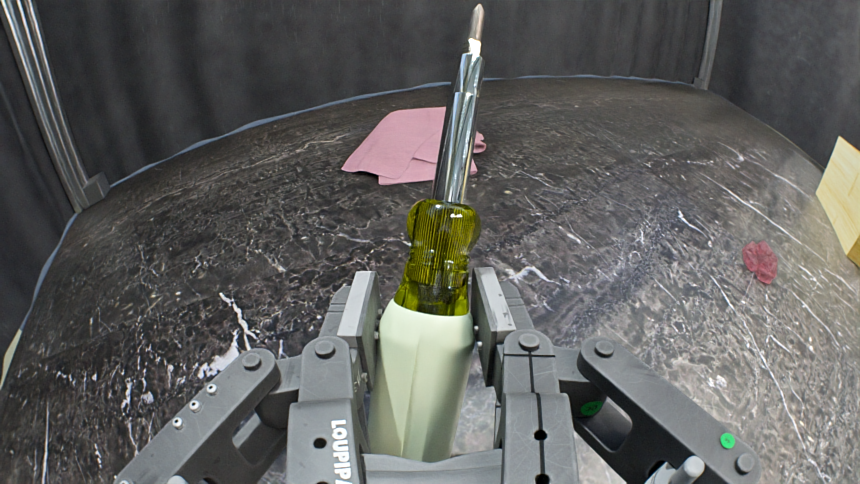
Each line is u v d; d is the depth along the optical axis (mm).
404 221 270
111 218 286
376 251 245
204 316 193
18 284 143
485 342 94
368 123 428
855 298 172
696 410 51
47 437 78
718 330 181
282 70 436
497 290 102
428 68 557
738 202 312
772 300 194
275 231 262
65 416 99
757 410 128
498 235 258
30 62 128
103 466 89
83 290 193
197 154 397
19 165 154
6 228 135
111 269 219
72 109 244
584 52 672
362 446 58
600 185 318
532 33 585
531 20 563
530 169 335
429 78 572
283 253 242
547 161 350
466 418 154
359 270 230
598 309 204
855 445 67
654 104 588
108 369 143
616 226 268
